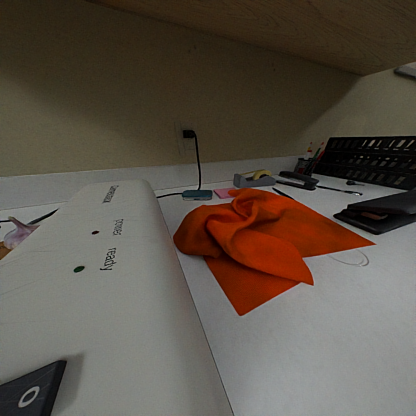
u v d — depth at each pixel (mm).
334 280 168
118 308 71
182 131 412
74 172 363
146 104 347
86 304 73
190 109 390
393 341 117
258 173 479
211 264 189
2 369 52
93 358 55
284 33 312
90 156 371
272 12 260
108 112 331
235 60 359
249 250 194
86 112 317
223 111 425
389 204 239
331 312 137
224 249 179
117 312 69
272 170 641
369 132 783
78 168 377
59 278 87
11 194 340
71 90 289
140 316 68
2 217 318
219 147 495
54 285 83
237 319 133
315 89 495
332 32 310
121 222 145
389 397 92
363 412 87
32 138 311
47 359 55
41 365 53
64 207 182
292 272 159
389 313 136
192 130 408
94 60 276
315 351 112
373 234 248
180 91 357
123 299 75
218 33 309
